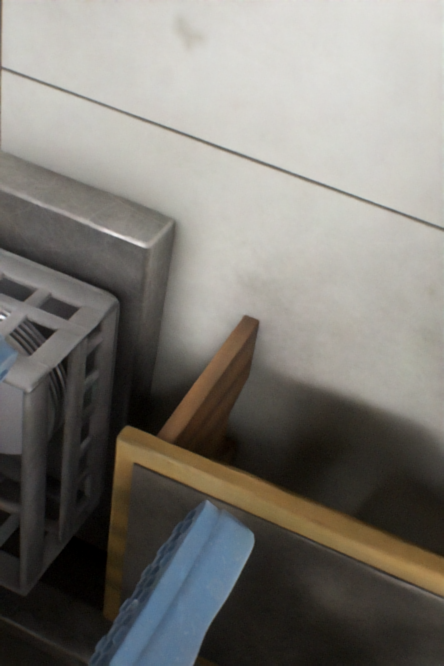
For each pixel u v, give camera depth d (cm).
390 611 78.2
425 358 91.4
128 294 95.0
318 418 101.2
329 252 89.6
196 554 15.6
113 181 96.0
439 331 89.2
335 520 77.2
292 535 78.3
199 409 88.2
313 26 78.6
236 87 84.6
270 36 80.7
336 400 98.9
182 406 87.7
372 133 81.5
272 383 101.4
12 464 113.9
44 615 118.7
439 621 76.3
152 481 82.1
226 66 83.9
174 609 14.6
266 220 90.7
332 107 81.7
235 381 97.1
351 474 103.5
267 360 99.9
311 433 102.8
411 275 87.2
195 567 15.3
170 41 84.9
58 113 94.3
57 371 99.9
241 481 79.2
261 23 80.4
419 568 74.6
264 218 90.7
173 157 91.4
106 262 94.0
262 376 101.4
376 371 94.7
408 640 79.1
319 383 98.6
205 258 96.2
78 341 88.4
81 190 96.2
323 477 105.6
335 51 79.0
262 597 84.2
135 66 87.8
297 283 93.1
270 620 85.5
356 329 93.0
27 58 92.4
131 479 83.7
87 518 117.9
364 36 77.3
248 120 85.8
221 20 81.8
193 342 103.0
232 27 81.7
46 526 107.6
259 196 89.6
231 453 107.6
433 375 92.1
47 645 110.2
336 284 91.2
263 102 84.2
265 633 86.8
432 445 96.7
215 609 15.2
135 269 92.8
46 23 89.4
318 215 88.0
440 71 76.2
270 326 97.4
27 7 89.3
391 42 76.6
